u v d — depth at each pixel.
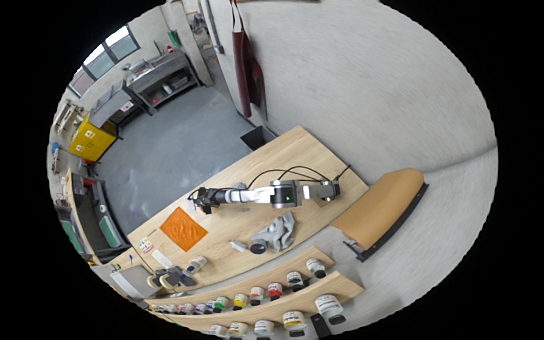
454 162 0.236
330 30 0.253
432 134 0.277
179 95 2.159
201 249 0.607
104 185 1.567
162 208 1.502
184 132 1.868
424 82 0.192
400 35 0.121
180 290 0.467
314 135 0.900
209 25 0.542
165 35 1.038
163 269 0.512
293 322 0.084
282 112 0.985
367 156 0.635
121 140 1.870
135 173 1.657
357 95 0.429
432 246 0.124
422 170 0.387
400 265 0.149
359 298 0.122
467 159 0.180
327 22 0.225
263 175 0.750
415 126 0.319
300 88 0.637
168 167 1.691
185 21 0.735
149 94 1.982
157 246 0.590
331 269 0.294
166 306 0.175
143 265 0.514
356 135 0.599
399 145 0.429
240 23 0.419
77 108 0.792
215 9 0.339
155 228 0.633
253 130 1.405
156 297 0.350
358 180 0.735
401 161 0.465
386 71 0.264
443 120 0.214
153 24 0.632
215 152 1.756
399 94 0.292
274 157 0.782
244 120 1.913
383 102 0.364
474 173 0.129
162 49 1.293
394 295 0.075
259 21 0.357
